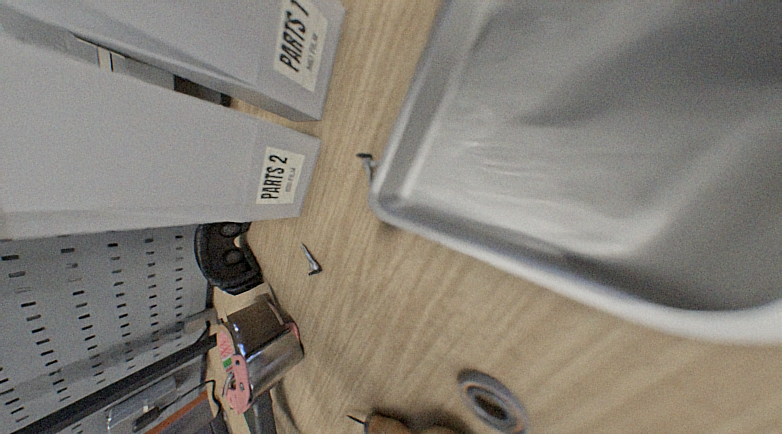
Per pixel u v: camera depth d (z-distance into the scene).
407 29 0.115
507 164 0.085
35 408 0.309
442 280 0.110
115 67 0.193
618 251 0.066
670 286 0.053
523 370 0.088
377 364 0.145
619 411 0.071
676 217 0.059
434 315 0.114
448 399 0.111
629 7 0.062
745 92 0.051
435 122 0.102
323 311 0.186
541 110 0.077
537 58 0.077
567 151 0.073
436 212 0.105
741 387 0.056
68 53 0.172
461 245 0.076
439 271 0.111
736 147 0.052
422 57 0.082
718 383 0.058
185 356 0.368
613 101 0.065
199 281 0.419
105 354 0.348
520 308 0.088
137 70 0.203
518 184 0.083
